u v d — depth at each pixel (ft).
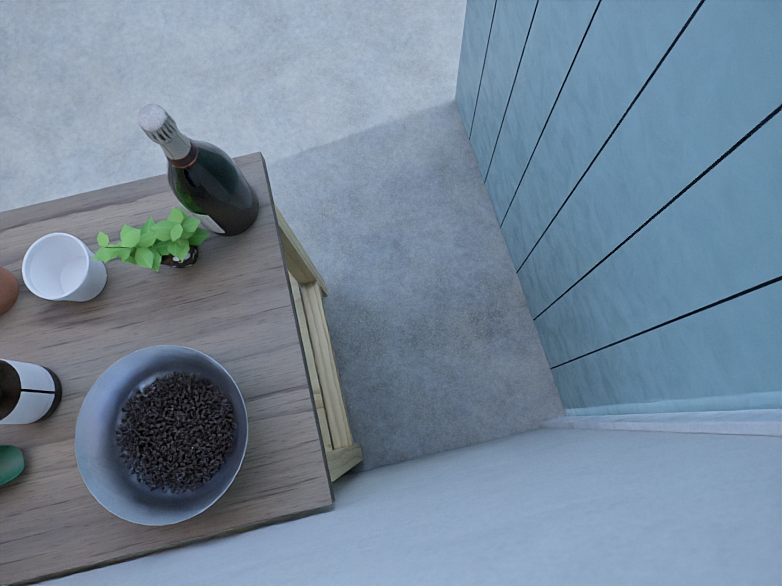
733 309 2.484
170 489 2.895
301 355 3.109
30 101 6.417
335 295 5.971
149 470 2.907
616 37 2.744
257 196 3.267
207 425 2.946
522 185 4.861
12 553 2.967
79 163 6.279
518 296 5.929
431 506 2.338
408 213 6.105
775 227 2.087
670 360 3.194
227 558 2.285
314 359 5.179
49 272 3.113
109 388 2.872
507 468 2.997
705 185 2.415
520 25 3.855
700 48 2.192
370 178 6.180
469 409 5.747
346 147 6.246
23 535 2.981
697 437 2.445
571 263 4.269
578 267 4.152
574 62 3.247
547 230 4.577
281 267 3.194
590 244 3.809
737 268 2.372
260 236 3.226
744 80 2.019
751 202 2.171
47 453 3.049
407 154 6.217
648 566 1.024
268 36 6.491
